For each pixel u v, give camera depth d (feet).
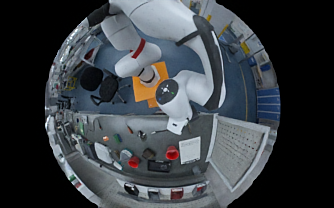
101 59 5.020
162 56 4.739
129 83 4.901
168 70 4.750
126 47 0.642
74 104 5.150
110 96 3.515
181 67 4.699
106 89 3.542
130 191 1.170
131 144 2.114
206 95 0.544
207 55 0.274
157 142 2.069
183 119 0.830
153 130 2.065
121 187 1.263
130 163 1.895
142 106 4.891
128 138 2.113
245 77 4.272
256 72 3.124
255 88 4.113
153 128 2.064
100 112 5.102
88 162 1.732
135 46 0.686
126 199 0.745
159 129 2.056
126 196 0.880
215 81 0.381
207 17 1.298
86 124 2.233
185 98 0.617
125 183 1.233
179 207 0.562
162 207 0.626
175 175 2.077
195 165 2.026
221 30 1.856
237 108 4.498
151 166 2.093
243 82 4.339
